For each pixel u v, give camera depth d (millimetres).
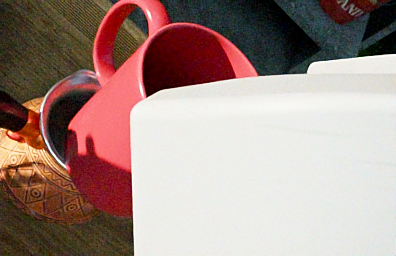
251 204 101
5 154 320
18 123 281
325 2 1805
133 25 412
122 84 232
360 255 93
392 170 87
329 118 89
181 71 291
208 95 110
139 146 121
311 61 1865
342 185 91
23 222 340
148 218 125
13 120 277
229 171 103
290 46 2036
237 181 102
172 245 120
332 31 1808
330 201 93
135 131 121
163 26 258
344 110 87
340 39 1818
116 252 371
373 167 88
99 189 269
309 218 95
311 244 96
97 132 251
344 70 172
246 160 100
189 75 292
